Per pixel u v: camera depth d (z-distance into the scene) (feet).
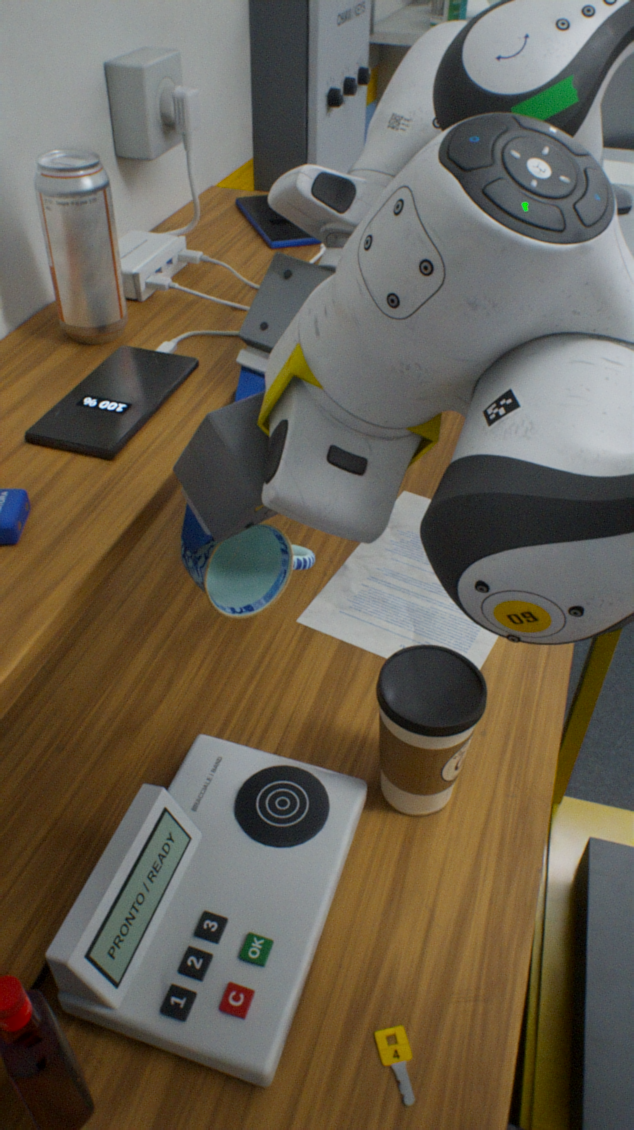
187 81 3.171
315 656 3.092
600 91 1.710
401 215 1.109
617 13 1.633
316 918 2.232
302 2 3.451
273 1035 2.013
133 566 3.454
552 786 2.685
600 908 4.693
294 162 3.854
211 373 2.307
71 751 2.759
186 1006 2.047
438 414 1.440
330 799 2.506
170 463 1.977
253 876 2.318
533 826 2.574
